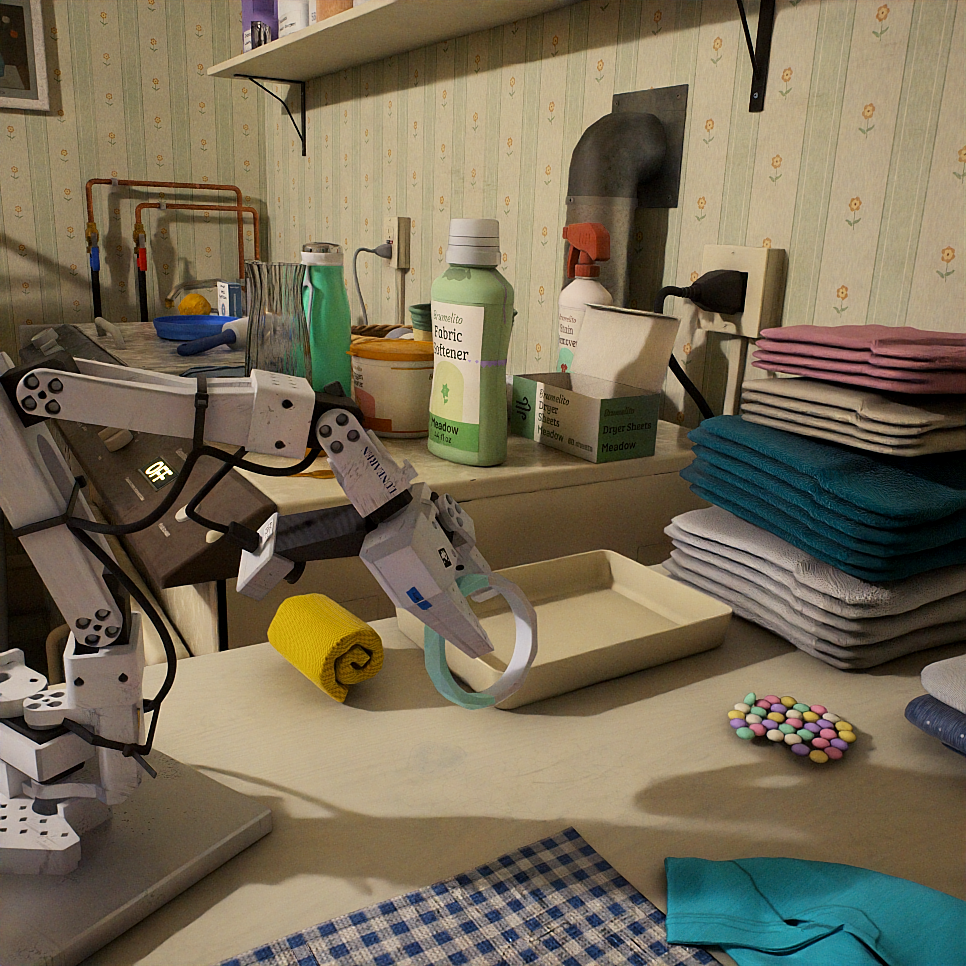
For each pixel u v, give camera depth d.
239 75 2.450
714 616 0.758
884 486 0.740
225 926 0.458
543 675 0.670
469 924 0.465
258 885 0.487
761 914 0.470
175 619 1.009
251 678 0.701
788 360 0.825
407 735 0.633
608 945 0.455
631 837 0.536
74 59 2.552
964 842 0.543
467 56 1.816
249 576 0.506
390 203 2.175
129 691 0.465
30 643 2.661
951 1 0.983
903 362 0.724
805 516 0.762
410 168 2.070
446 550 0.500
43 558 0.436
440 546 0.493
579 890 0.491
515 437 1.155
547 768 0.601
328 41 1.926
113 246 2.724
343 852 0.515
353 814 0.547
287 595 0.887
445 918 0.468
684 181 1.348
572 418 1.070
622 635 0.792
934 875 0.514
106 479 1.087
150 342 1.820
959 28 0.979
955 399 0.797
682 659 0.759
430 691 0.692
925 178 1.030
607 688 0.707
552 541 1.038
